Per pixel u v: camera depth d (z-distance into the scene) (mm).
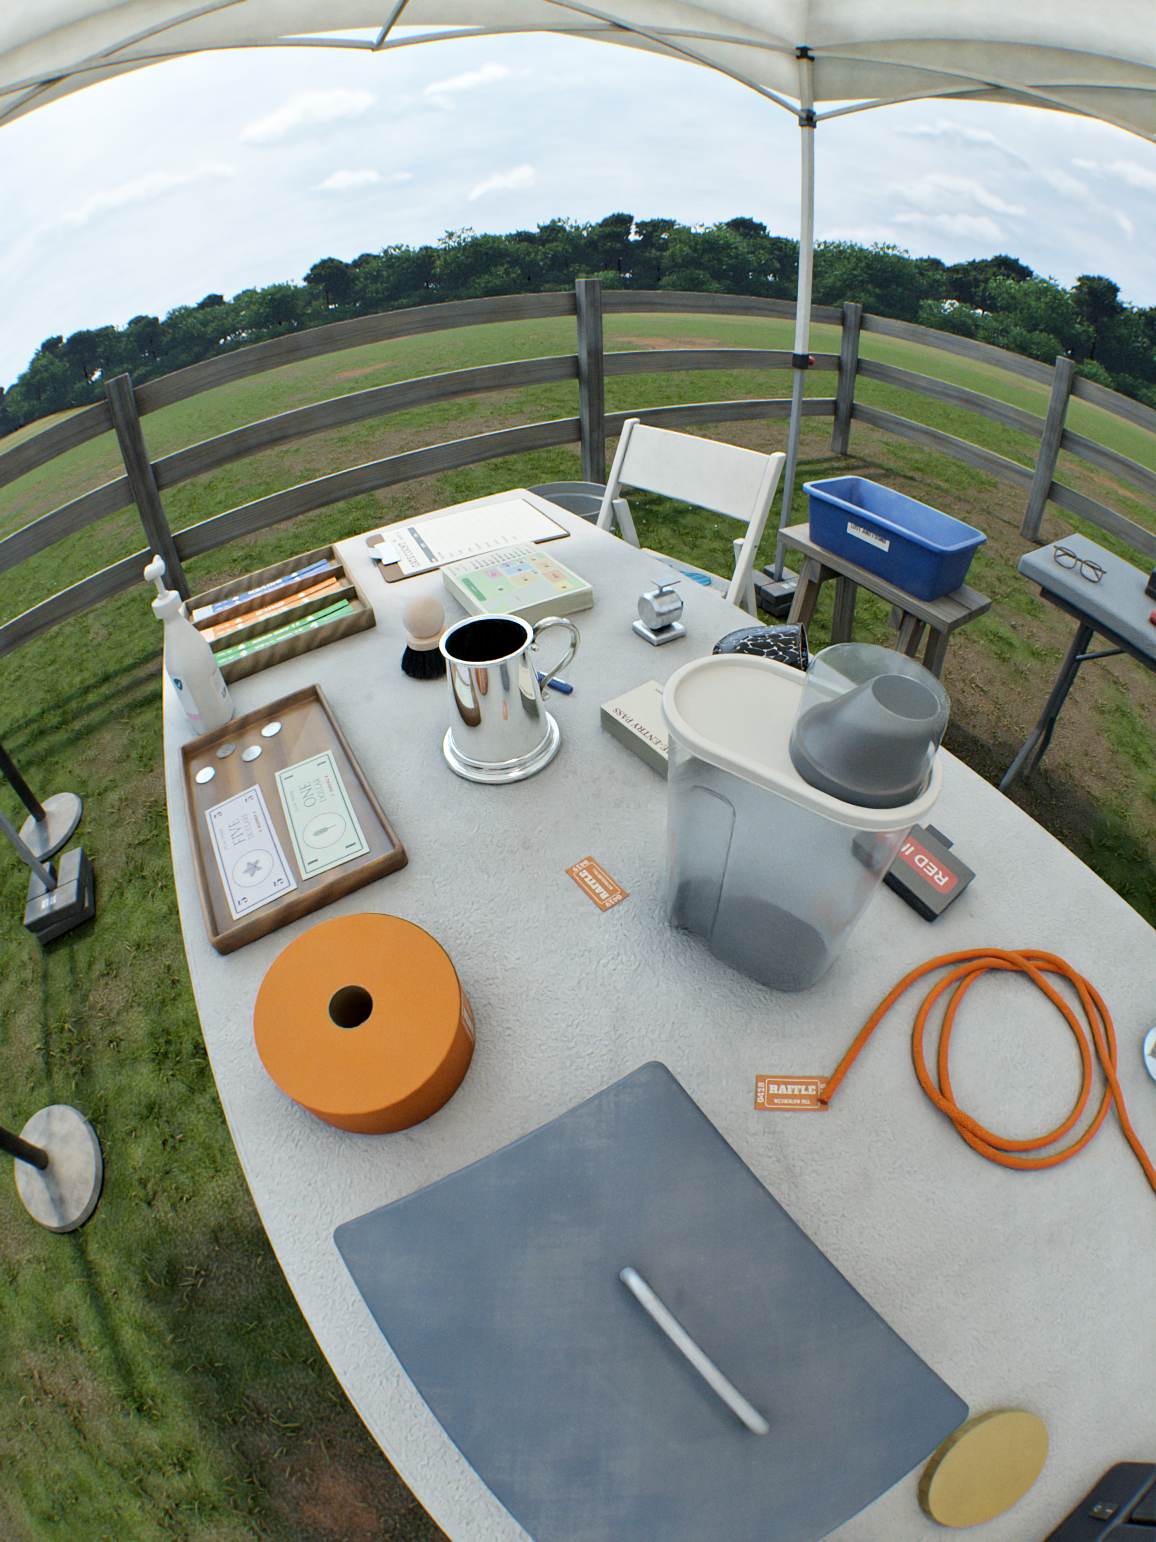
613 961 452
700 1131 276
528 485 3326
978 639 2164
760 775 301
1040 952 412
